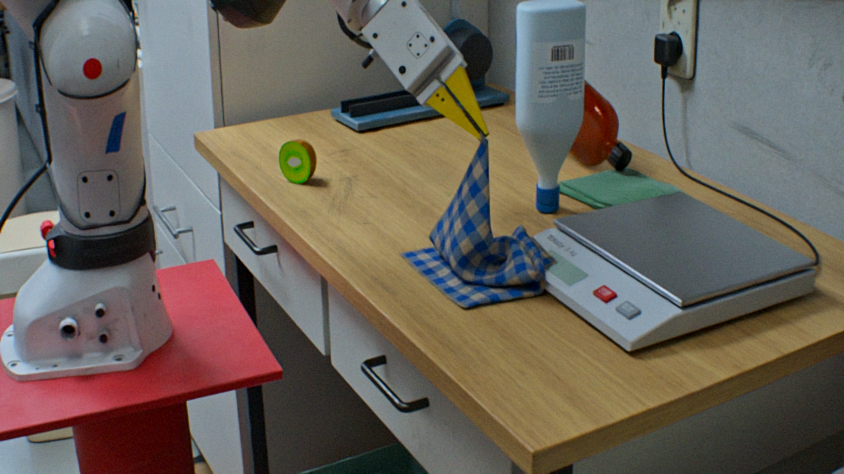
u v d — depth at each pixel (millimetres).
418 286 1132
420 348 1007
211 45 1683
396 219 1309
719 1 1377
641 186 1368
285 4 1723
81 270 1170
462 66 1137
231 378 1168
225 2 1119
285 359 1921
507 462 931
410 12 1137
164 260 2270
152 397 1129
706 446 1018
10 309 1327
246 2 1122
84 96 1044
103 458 1237
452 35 1755
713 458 1030
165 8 1912
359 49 1815
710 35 1406
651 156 1524
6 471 2326
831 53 1213
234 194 1576
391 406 1154
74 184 1143
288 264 1395
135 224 1189
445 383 969
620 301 1034
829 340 1009
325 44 1780
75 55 1025
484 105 1750
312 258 1240
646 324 990
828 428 1125
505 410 902
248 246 1437
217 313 1316
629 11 1557
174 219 2110
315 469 1828
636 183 1396
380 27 1149
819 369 1081
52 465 2356
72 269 1170
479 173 1116
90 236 1163
